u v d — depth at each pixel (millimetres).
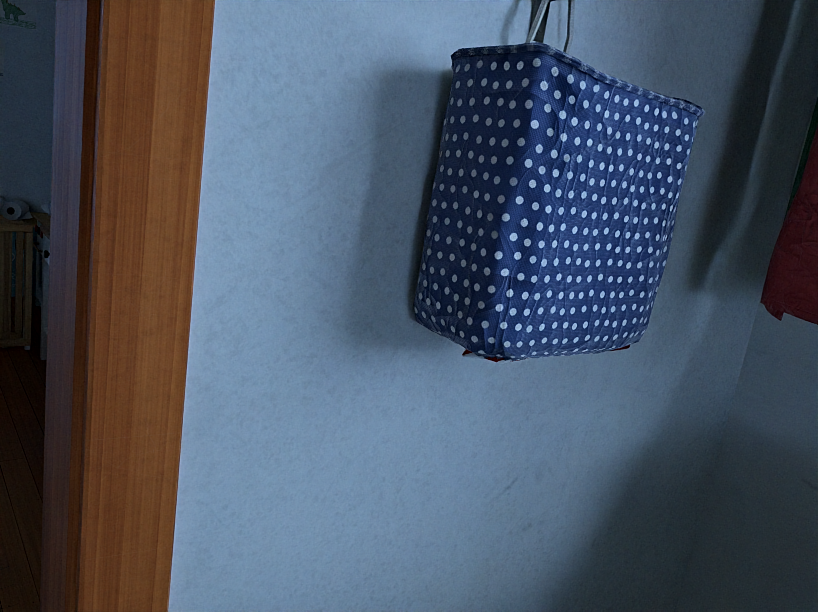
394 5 512
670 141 556
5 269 3152
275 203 498
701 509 1059
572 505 841
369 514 640
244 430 535
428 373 635
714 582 1050
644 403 875
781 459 967
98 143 409
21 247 3212
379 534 655
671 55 719
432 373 638
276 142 486
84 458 456
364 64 510
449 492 698
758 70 823
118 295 438
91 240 427
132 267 438
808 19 858
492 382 692
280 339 532
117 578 491
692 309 883
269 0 456
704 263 869
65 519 481
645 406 879
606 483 874
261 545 575
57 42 467
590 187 514
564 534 848
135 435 469
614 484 886
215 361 504
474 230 509
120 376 453
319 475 592
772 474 977
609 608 969
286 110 484
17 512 2021
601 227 537
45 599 553
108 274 432
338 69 499
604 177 520
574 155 492
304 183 508
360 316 571
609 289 567
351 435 601
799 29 852
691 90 756
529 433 751
